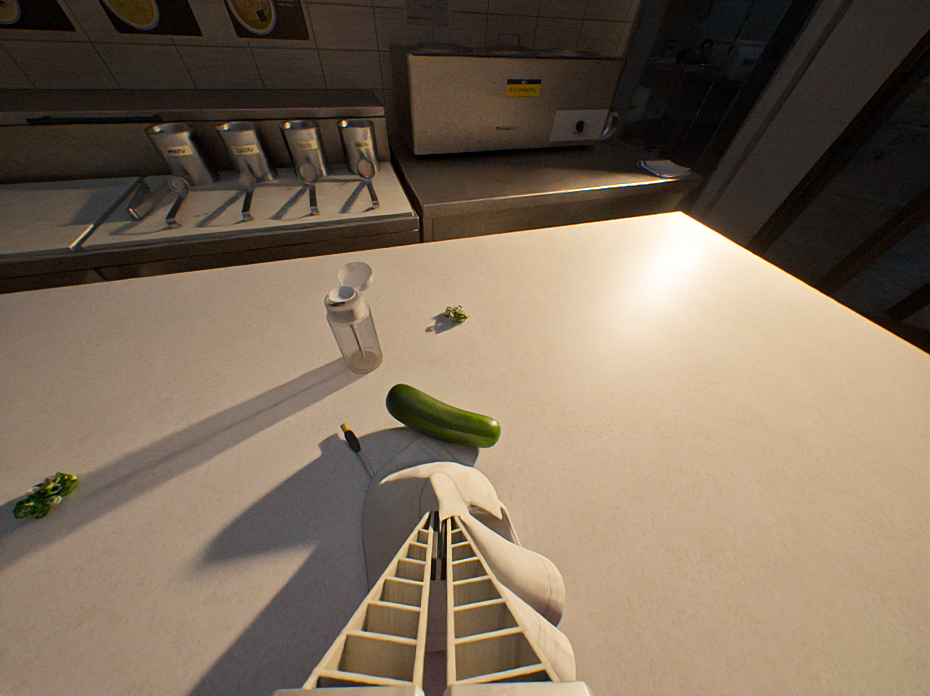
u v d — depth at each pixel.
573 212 1.003
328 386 0.418
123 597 0.264
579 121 1.053
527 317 0.531
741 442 0.387
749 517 0.328
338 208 0.742
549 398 0.420
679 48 2.862
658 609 0.273
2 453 0.341
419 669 0.063
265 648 0.247
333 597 0.269
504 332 0.504
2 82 0.830
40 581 0.269
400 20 0.980
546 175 0.957
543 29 1.112
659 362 0.473
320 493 0.326
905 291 2.110
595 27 1.157
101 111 0.729
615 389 0.434
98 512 0.306
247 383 0.416
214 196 0.758
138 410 0.383
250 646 0.247
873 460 0.378
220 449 0.354
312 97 0.935
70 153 0.765
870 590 0.289
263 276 0.580
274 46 0.935
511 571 0.164
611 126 1.243
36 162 0.758
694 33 2.810
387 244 0.782
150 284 0.550
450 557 0.101
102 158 0.789
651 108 3.199
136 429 0.366
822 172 1.605
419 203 0.808
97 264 0.611
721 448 0.380
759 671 0.249
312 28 0.933
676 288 0.608
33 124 0.684
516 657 0.072
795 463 0.371
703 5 2.671
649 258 0.682
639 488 0.343
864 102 1.430
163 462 0.342
